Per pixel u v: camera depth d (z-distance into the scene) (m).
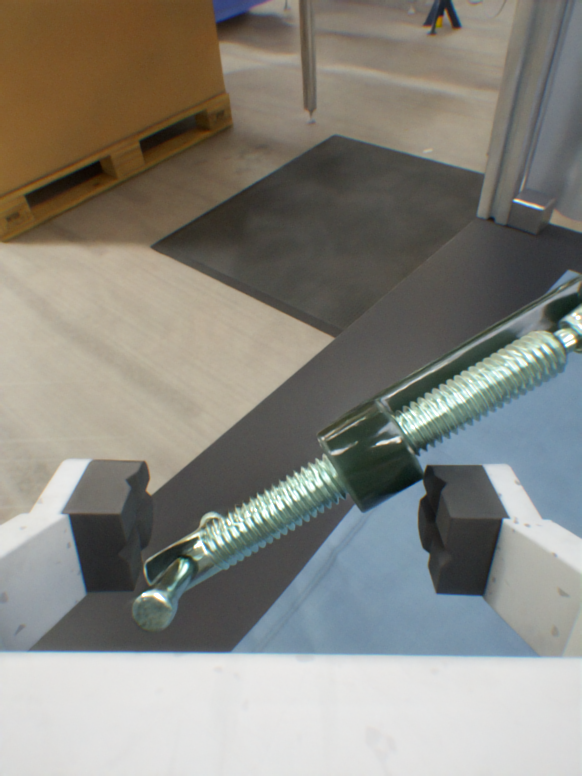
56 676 0.054
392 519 0.317
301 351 1.493
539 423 0.357
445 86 2.706
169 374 1.469
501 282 0.460
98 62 1.972
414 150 2.262
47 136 1.948
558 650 0.083
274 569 0.303
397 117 2.498
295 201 2.030
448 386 0.101
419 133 2.368
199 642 0.279
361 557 0.303
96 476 0.096
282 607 0.287
